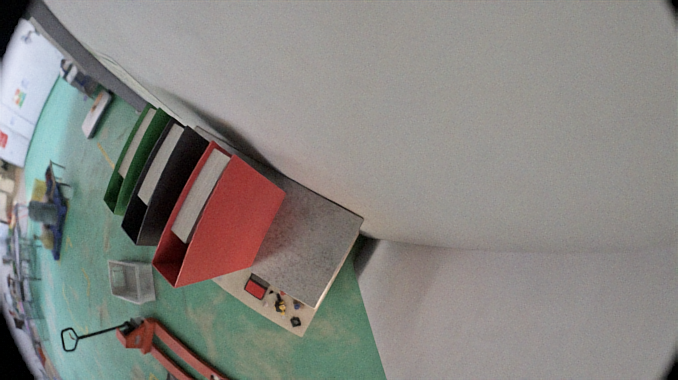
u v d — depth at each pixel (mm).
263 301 1007
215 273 353
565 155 60
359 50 75
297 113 161
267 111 188
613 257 74
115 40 171
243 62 120
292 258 541
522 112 59
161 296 1611
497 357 133
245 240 439
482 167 103
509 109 62
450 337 218
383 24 59
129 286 1590
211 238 304
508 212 129
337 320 1669
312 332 1637
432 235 340
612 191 51
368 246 1446
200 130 611
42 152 1886
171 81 251
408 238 526
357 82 95
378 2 51
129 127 2008
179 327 1554
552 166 69
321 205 572
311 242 552
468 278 260
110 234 1700
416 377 218
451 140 99
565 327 88
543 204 96
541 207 99
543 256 152
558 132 54
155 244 295
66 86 2344
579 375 50
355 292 1727
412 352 271
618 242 66
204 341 1547
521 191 100
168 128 298
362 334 1645
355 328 1657
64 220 1642
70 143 1949
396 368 276
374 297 648
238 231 391
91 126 1880
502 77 53
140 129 303
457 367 170
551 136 58
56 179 1778
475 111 73
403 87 83
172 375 1385
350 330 1651
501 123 70
